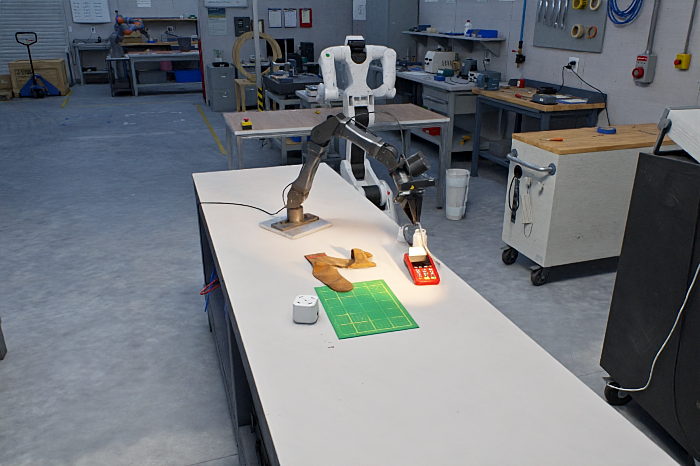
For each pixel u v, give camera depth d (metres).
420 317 1.579
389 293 1.705
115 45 11.178
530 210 3.637
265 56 10.413
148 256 4.138
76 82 13.480
